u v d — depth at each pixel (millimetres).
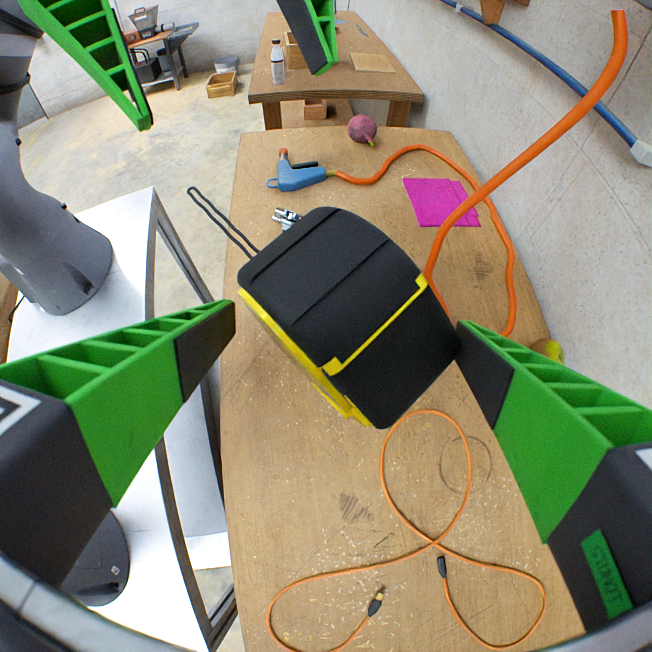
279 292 81
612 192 344
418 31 830
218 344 94
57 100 2403
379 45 1096
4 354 1100
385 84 884
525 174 549
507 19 422
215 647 352
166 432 1003
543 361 72
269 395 456
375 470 417
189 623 348
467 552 365
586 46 281
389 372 86
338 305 80
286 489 402
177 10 1993
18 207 347
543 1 309
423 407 456
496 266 570
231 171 1911
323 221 92
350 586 346
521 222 598
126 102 64
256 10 2202
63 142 2237
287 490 401
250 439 428
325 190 632
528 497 51
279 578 347
